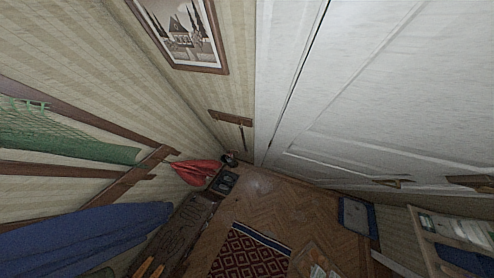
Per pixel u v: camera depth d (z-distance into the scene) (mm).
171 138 608
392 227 998
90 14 258
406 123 281
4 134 195
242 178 1545
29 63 225
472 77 176
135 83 379
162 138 560
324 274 908
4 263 252
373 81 226
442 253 636
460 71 174
